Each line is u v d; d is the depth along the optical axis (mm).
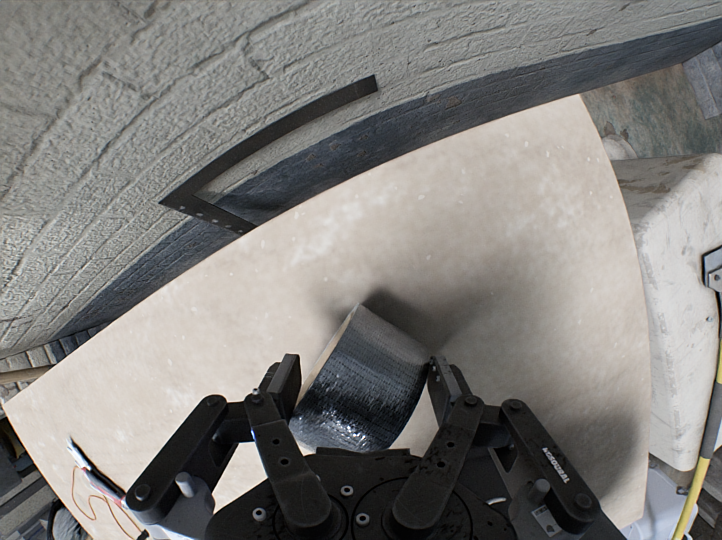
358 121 490
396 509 51
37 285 333
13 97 96
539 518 52
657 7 260
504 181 187
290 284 211
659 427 485
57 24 82
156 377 240
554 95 728
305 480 60
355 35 242
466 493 61
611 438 203
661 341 412
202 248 836
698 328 380
